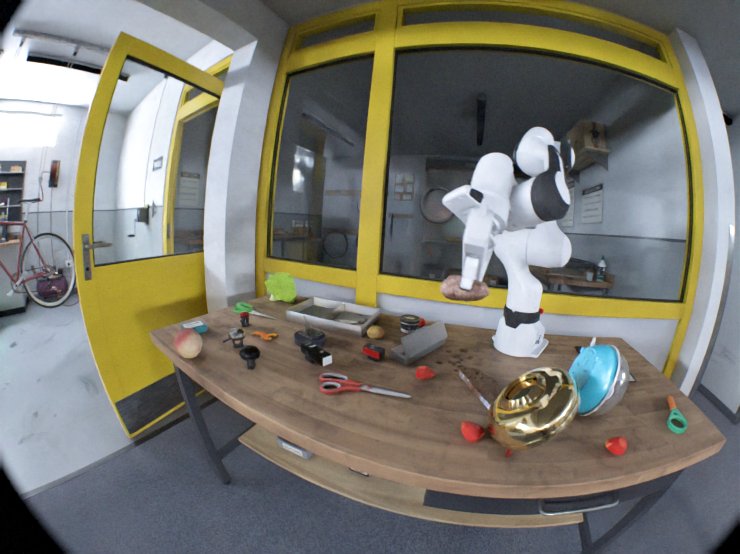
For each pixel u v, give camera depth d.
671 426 0.219
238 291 1.237
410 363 0.653
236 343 0.636
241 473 0.761
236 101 1.058
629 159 1.300
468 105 2.535
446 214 4.856
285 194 4.454
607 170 1.660
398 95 2.490
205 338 0.619
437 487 0.284
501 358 0.678
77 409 0.503
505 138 3.365
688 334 0.623
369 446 0.351
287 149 4.298
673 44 0.452
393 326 0.909
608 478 0.194
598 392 0.327
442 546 0.512
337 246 5.683
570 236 2.623
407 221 5.072
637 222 1.249
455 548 0.495
